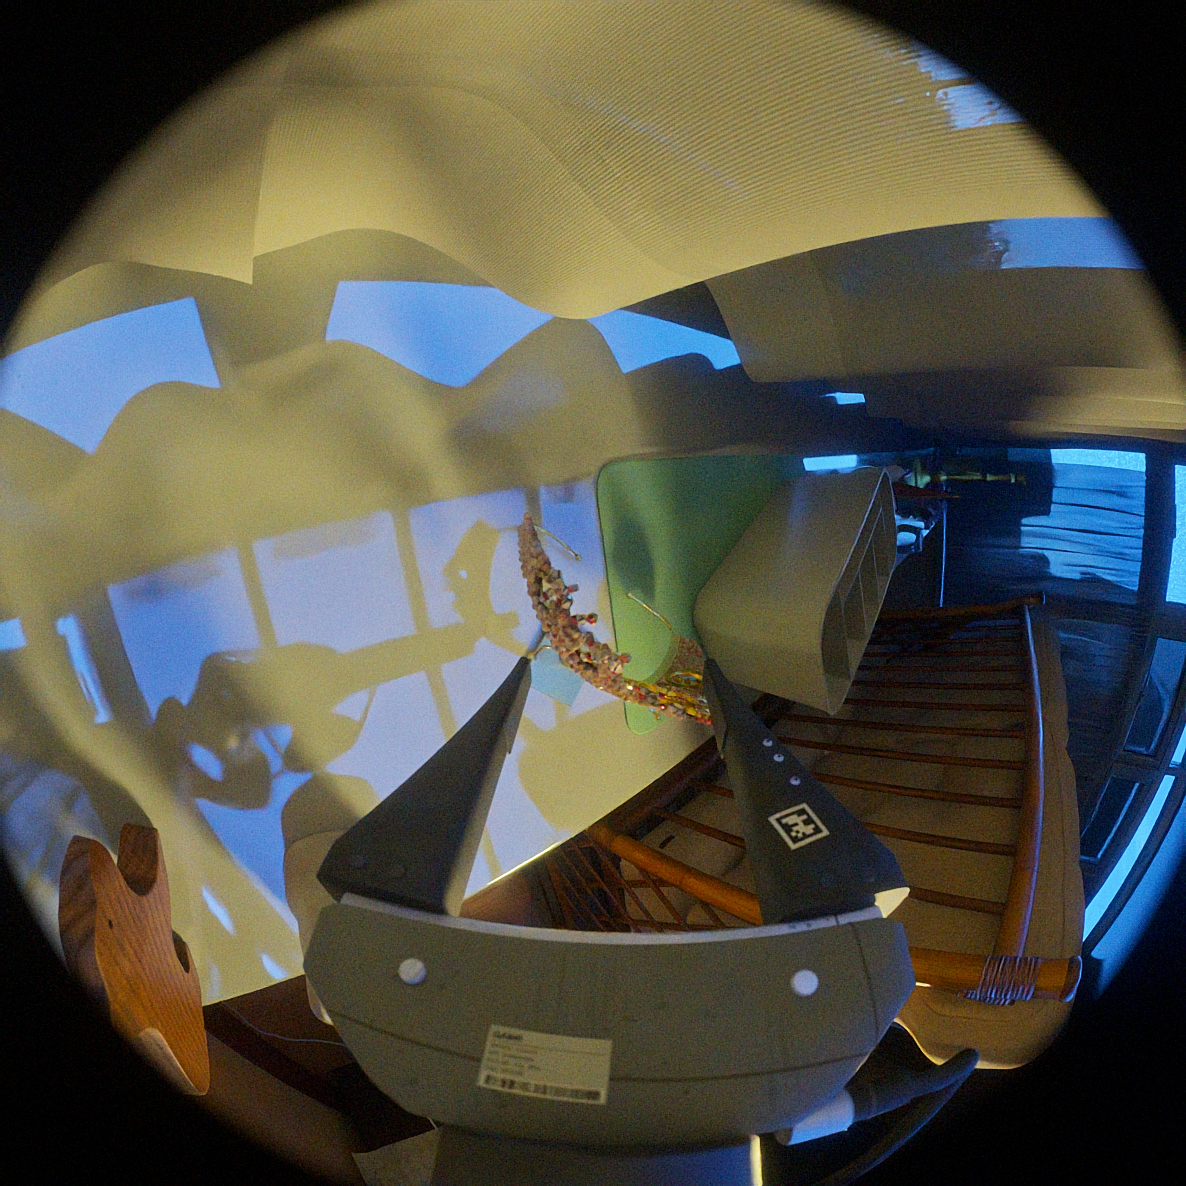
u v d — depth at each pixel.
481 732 0.139
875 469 0.439
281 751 0.151
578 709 0.257
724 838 0.486
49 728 0.077
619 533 0.260
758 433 0.358
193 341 0.106
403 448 0.175
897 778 0.573
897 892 0.074
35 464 0.067
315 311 0.137
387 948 0.065
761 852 0.096
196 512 0.122
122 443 0.095
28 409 0.059
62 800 0.077
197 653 0.126
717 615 0.295
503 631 0.219
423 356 0.173
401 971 0.060
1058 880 0.202
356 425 0.160
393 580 0.180
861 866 0.081
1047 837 0.256
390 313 0.159
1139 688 0.924
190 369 0.108
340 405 0.154
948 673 0.814
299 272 0.127
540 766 0.243
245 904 0.134
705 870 0.561
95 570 0.094
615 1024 0.054
